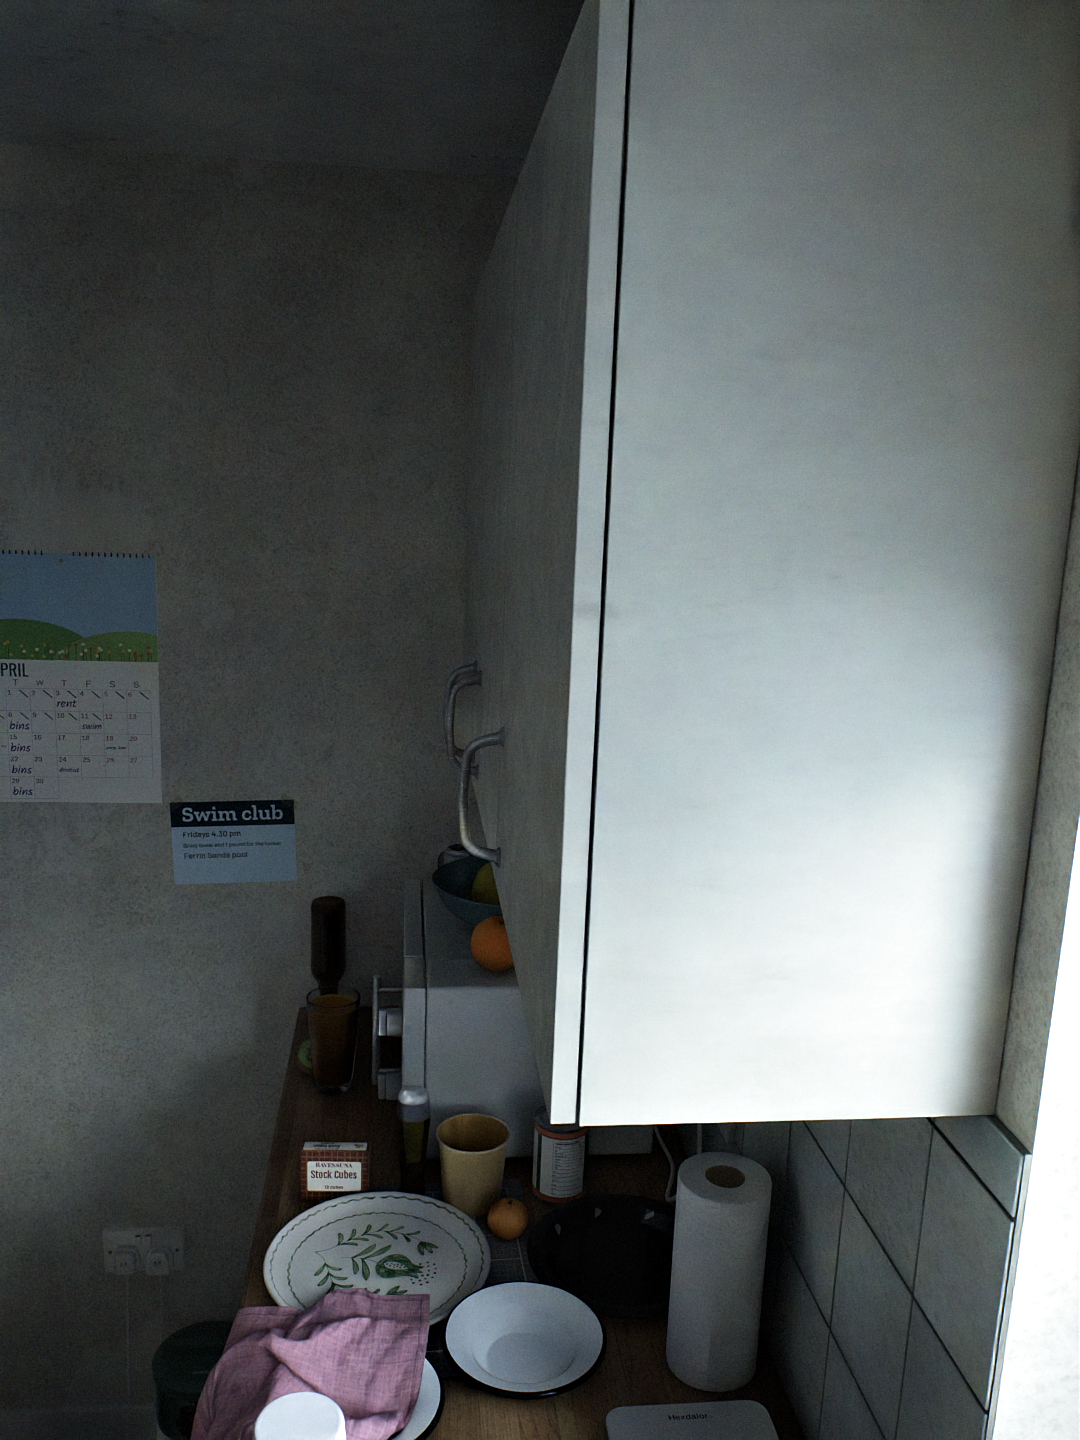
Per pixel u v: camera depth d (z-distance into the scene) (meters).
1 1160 2.128
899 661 0.760
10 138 1.769
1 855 2.016
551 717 0.825
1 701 1.960
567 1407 1.223
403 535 1.983
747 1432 1.176
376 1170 1.635
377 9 1.234
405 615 2.011
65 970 2.069
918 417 0.729
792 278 0.704
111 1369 2.238
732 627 0.743
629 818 0.761
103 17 1.282
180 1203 2.184
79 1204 2.162
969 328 0.722
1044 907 0.780
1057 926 0.764
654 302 0.697
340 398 1.927
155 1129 2.149
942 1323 0.896
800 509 0.733
